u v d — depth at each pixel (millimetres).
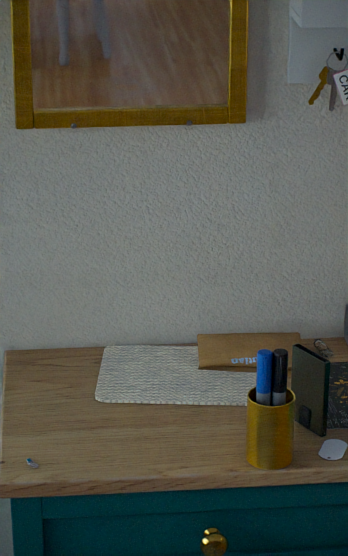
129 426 1660
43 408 1702
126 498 1575
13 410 1697
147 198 1800
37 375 1785
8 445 1616
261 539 1625
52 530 1592
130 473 1559
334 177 1813
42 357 1834
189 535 1613
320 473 1572
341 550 1633
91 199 1793
